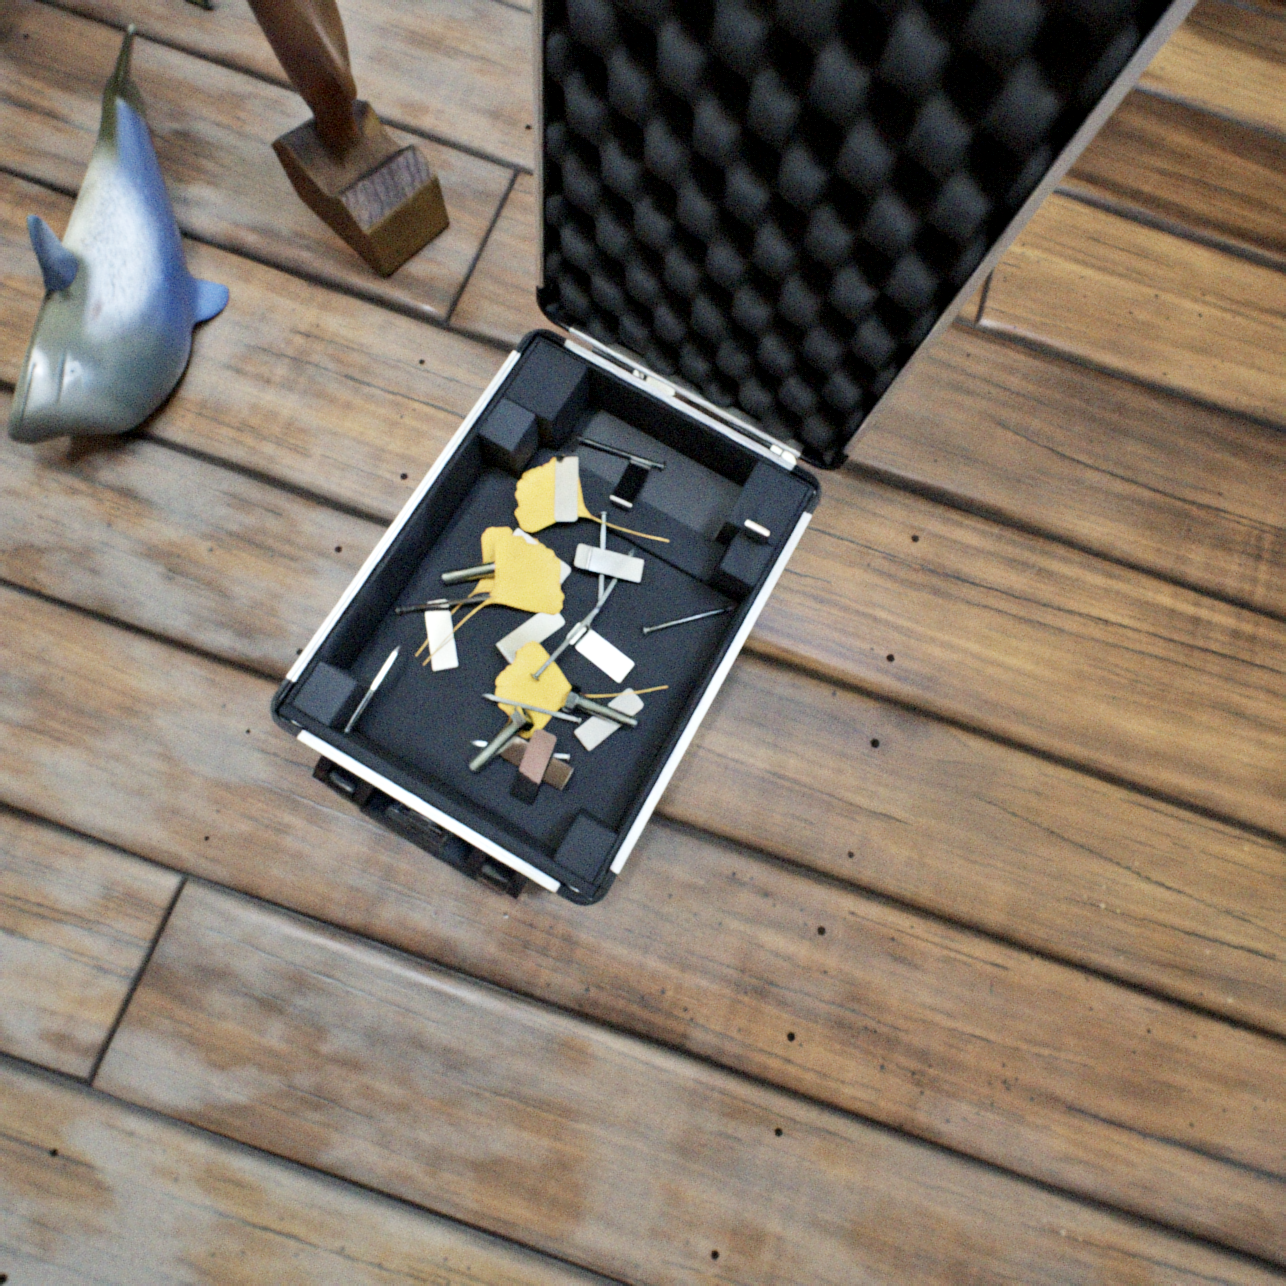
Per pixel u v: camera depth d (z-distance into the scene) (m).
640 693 0.537
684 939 0.507
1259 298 0.661
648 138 0.370
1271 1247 0.489
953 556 0.585
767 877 0.520
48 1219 0.447
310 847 0.504
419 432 0.579
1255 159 0.696
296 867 0.501
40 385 0.491
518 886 0.450
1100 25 0.247
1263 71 0.721
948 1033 0.505
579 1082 0.483
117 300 0.520
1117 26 0.246
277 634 0.536
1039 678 0.567
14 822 0.496
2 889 0.486
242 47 0.648
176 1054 0.471
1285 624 0.593
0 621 0.525
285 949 0.489
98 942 0.483
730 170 0.363
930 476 0.599
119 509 0.549
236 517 0.553
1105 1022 0.514
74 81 0.629
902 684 0.559
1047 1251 0.480
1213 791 0.556
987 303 0.642
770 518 0.515
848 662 0.560
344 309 0.598
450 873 0.507
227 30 0.652
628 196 0.404
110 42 0.640
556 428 0.538
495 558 0.528
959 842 0.535
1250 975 0.527
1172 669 0.576
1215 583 0.596
